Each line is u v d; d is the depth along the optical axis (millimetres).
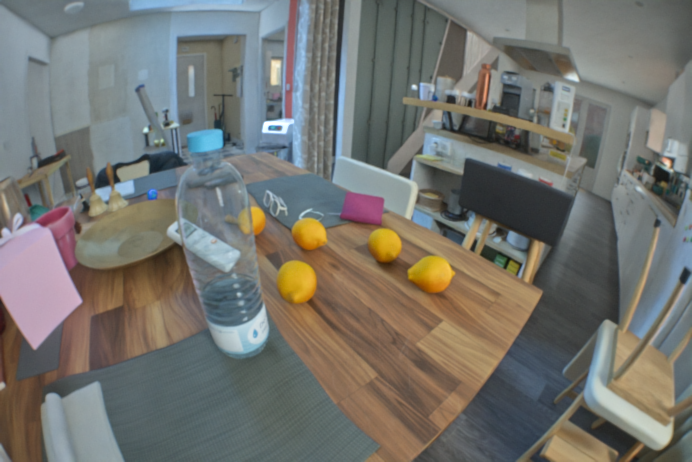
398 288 478
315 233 536
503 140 1643
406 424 259
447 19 3116
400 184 918
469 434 832
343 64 2519
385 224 697
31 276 226
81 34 1735
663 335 533
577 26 1800
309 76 2260
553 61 1402
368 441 238
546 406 881
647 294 844
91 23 1726
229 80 5121
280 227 649
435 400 287
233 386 284
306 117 2450
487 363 333
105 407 202
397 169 3771
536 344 1226
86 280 395
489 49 4084
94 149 2704
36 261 237
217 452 205
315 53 2219
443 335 383
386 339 375
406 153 3753
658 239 946
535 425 809
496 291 477
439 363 337
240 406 261
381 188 987
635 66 1801
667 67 1144
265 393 283
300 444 231
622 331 575
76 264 430
